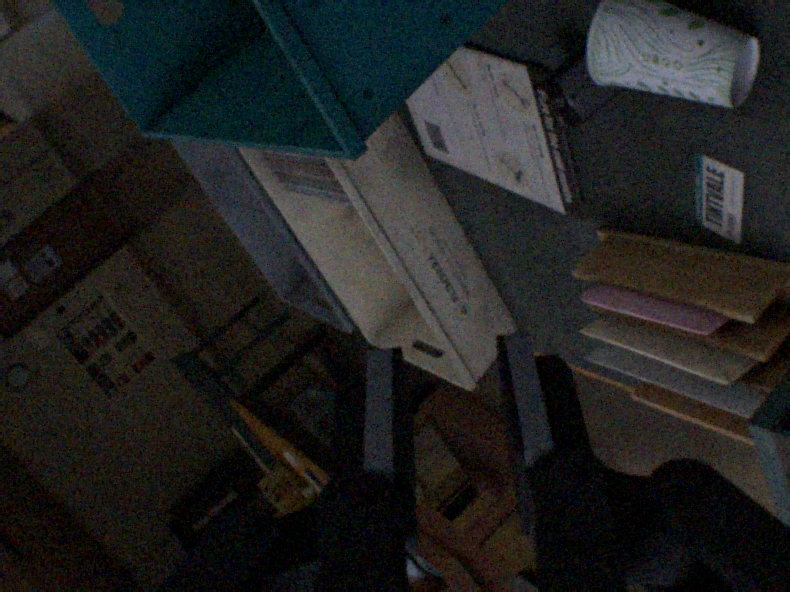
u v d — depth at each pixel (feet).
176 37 2.899
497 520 12.389
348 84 1.643
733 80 1.911
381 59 1.679
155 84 2.906
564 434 0.504
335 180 3.692
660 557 0.443
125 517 38.617
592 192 2.907
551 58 2.574
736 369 2.395
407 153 3.652
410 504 0.508
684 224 2.631
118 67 2.830
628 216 2.839
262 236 5.604
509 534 19.763
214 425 40.265
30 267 34.639
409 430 0.572
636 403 10.071
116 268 36.373
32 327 34.820
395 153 3.615
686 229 2.640
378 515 0.448
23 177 33.483
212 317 32.449
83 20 2.732
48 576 24.675
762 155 2.164
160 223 27.168
